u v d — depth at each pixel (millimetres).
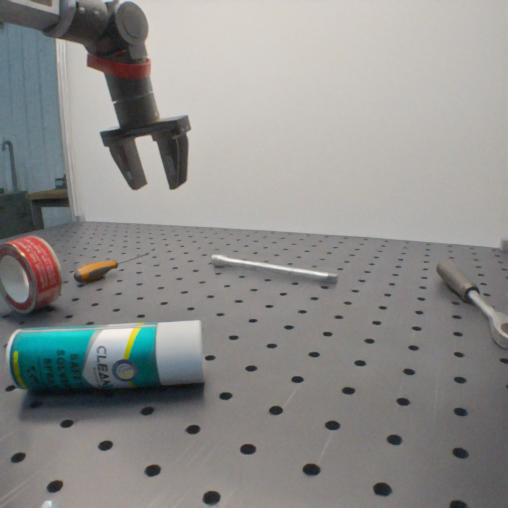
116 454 257
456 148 761
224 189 1076
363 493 215
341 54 821
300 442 267
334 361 377
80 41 369
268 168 994
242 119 990
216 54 971
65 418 296
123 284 646
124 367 314
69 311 532
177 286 625
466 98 720
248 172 1025
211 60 983
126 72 414
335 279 598
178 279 669
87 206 1387
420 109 775
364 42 788
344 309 503
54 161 2630
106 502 213
